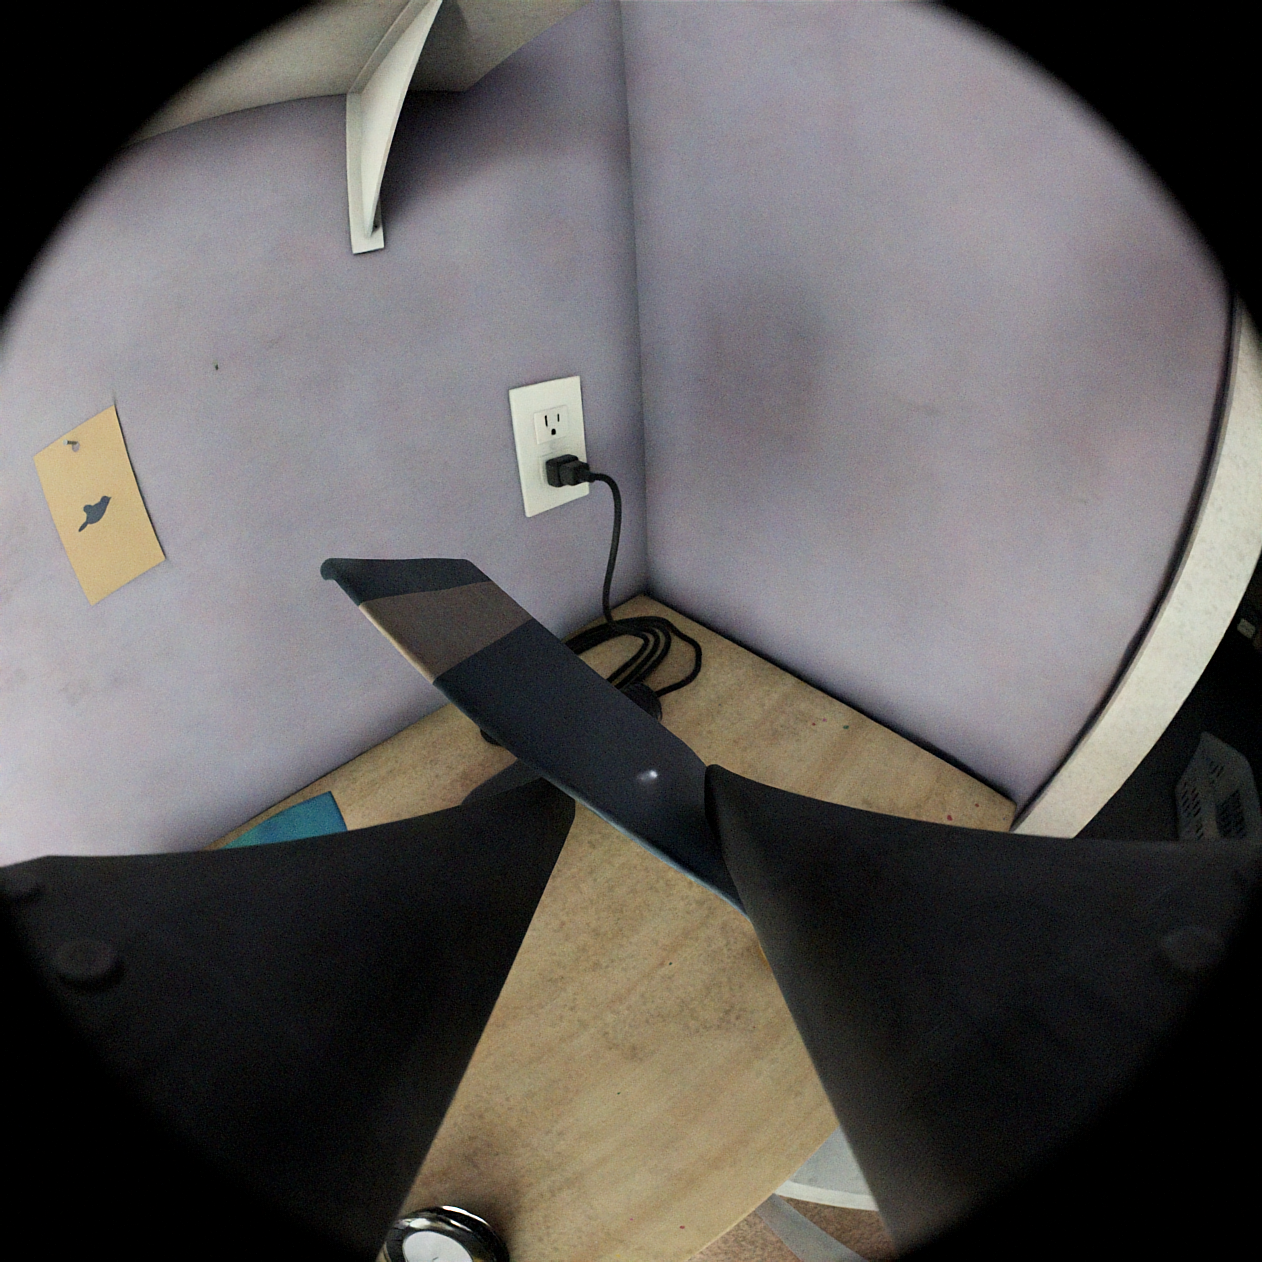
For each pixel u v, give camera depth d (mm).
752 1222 374
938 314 220
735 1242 333
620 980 237
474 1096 169
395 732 409
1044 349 178
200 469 212
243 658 280
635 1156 142
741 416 378
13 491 104
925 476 284
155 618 218
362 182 186
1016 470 230
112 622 192
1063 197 109
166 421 181
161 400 173
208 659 259
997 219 152
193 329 168
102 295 106
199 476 213
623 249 351
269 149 131
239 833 302
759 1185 118
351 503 303
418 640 71
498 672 87
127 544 187
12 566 116
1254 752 819
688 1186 123
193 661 249
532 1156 140
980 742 325
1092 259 120
